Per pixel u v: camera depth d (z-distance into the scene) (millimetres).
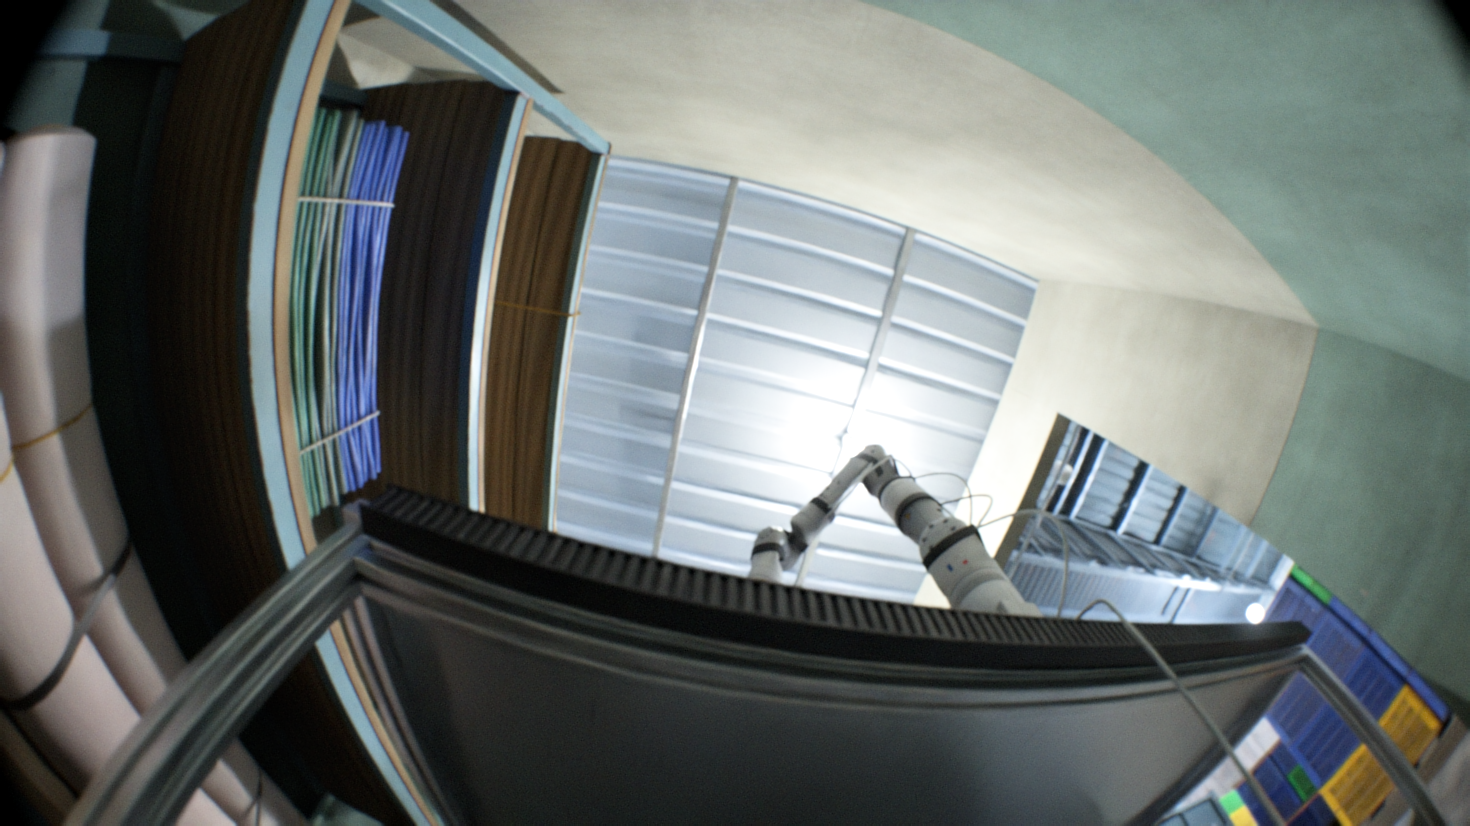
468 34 389
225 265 261
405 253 703
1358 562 378
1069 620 379
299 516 375
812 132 1008
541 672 369
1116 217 777
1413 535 239
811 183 1575
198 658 130
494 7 476
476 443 843
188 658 380
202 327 281
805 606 339
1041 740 433
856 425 2149
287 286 296
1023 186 878
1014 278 1949
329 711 521
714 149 1381
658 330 2030
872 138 935
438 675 381
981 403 2162
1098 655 348
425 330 762
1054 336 1733
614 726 396
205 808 170
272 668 180
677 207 1833
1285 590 1166
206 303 272
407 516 295
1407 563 243
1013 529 1851
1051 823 561
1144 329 1205
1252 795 1438
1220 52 187
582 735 404
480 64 453
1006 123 617
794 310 2004
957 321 2014
